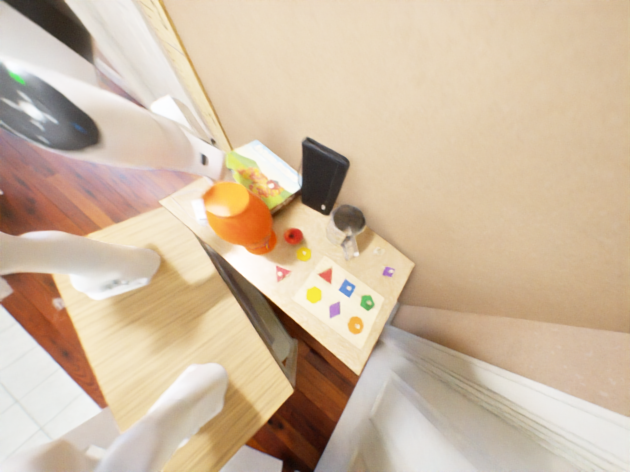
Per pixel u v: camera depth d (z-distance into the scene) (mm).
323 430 881
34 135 137
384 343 985
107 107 155
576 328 382
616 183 203
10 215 930
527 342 435
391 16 217
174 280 539
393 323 979
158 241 572
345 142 409
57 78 132
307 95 379
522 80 191
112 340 454
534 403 350
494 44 185
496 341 493
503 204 294
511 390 390
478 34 187
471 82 216
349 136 389
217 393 430
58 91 130
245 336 525
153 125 196
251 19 332
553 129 203
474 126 244
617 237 236
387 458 582
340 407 935
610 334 339
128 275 464
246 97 517
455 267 491
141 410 418
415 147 316
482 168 275
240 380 482
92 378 769
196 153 264
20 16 133
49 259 316
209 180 324
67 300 464
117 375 431
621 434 260
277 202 483
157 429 276
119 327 467
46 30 144
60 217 979
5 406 687
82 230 979
